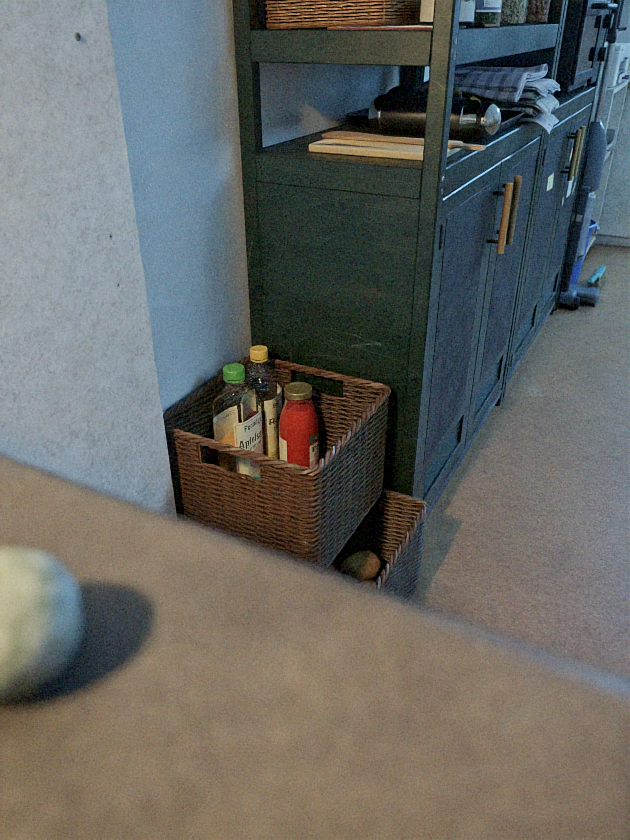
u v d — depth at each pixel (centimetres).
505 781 12.7
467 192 119.0
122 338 92.6
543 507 160.7
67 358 84.6
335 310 123.0
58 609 14.1
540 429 190.9
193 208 111.0
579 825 12.0
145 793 12.5
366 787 12.6
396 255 112.6
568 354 233.0
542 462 176.9
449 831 11.9
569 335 246.7
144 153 98.1
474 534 152.5
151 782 12.7
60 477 21.4
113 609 16.4
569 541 150.3
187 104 103.8
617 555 146.3
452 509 160.3
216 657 15.2
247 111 112.9
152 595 16.8
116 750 13.3
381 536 139.7
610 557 145.8
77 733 13.6
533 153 160.2
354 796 12.4
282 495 104.6
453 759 13.1
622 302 274.7
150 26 93.4
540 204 183.9
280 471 102.0
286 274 124.4
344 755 13.1
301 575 17.4
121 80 91.1
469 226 125.1
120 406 95.6
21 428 80.7
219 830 11.9
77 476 91.2
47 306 79.8
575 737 13.4
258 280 127.5
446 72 95.9
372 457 122.2
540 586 138.5
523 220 168.4
